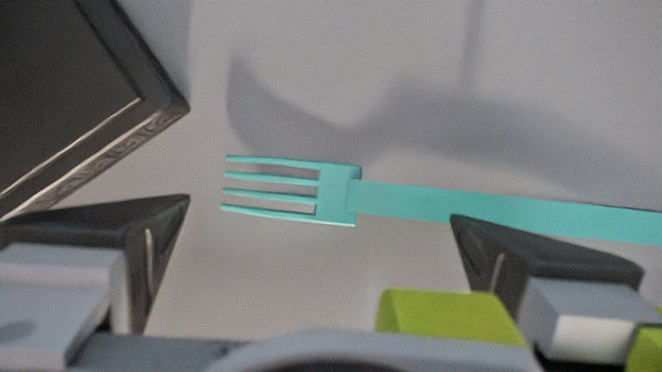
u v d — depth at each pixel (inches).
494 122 7.07
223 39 7.08
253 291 7.13
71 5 6.09
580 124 7.06
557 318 3.79
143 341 3.50
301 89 7.08
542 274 4.26
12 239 3.99
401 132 7.08
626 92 7.04
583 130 7.06
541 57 7.05
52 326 3.33
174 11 7.09
